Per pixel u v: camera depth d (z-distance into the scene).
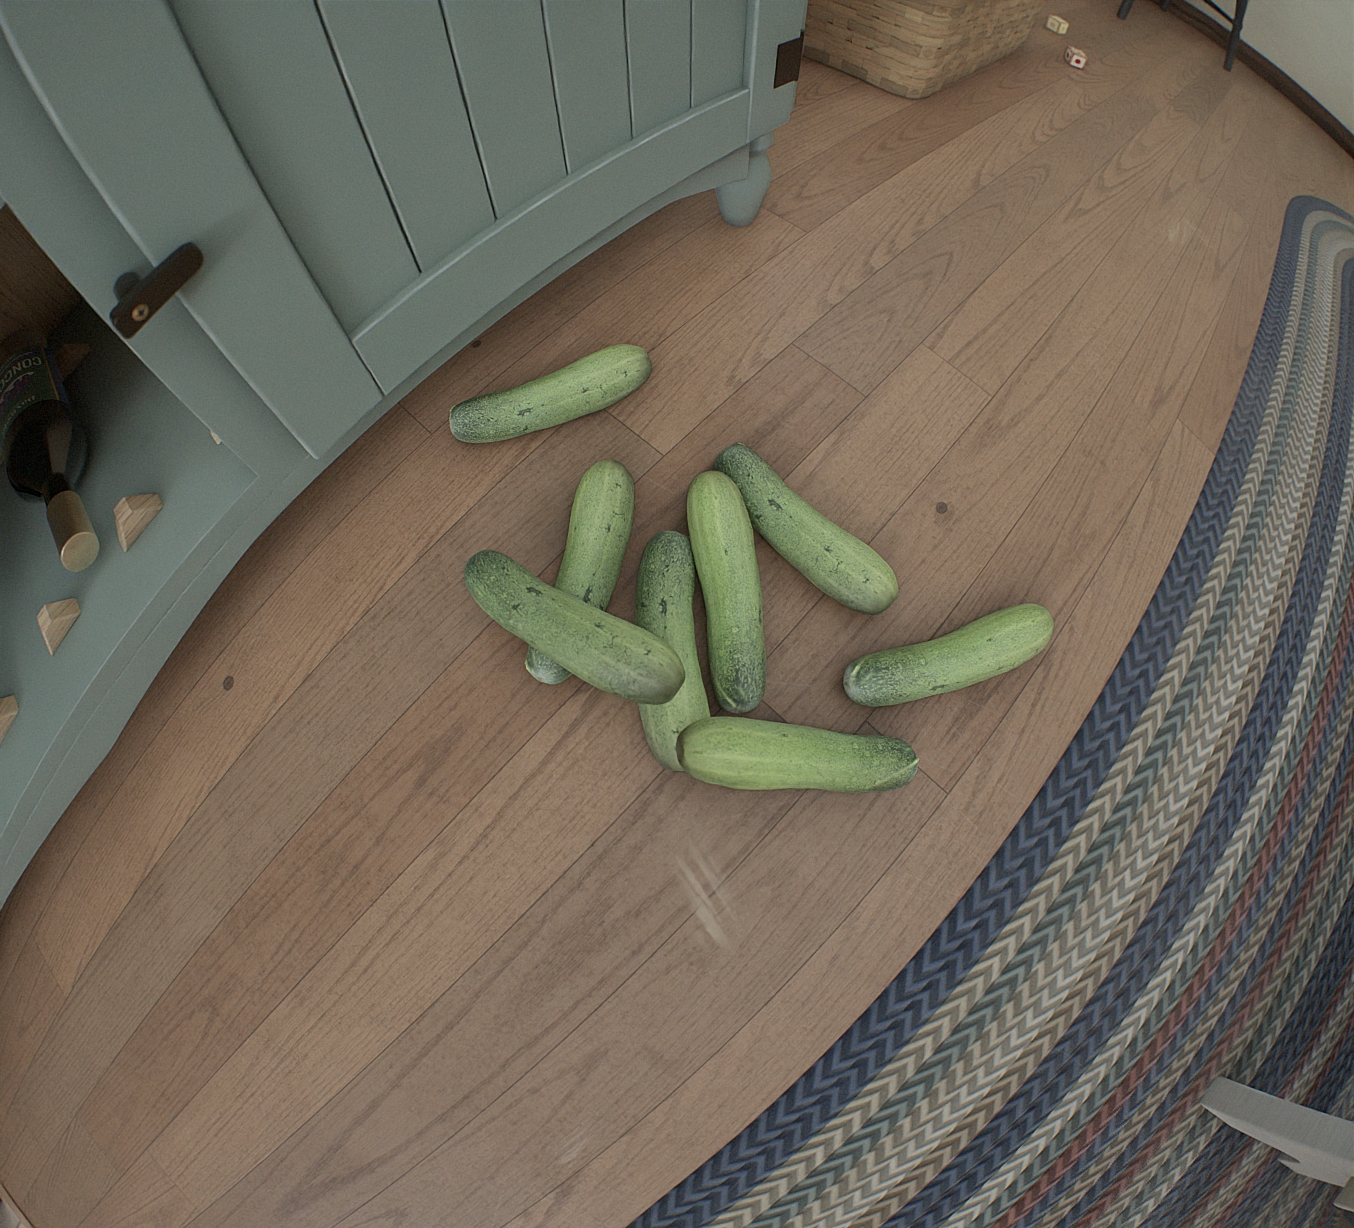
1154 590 0.513
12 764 0.303
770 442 0.547
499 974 0.428
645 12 0.290
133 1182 0.326
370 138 0.245
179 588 0.357
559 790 0.468
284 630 0.500
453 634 0.500
